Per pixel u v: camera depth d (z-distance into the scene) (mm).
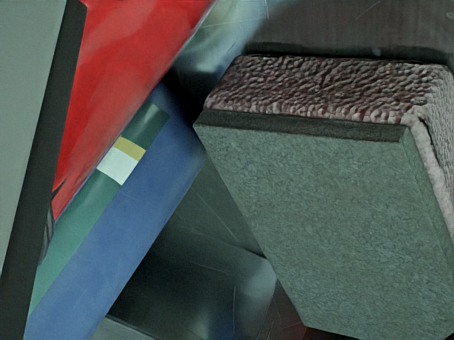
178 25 233
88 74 205
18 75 54
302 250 303
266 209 295
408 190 253
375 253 284
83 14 64
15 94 52
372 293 302
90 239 293
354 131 251
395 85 255
